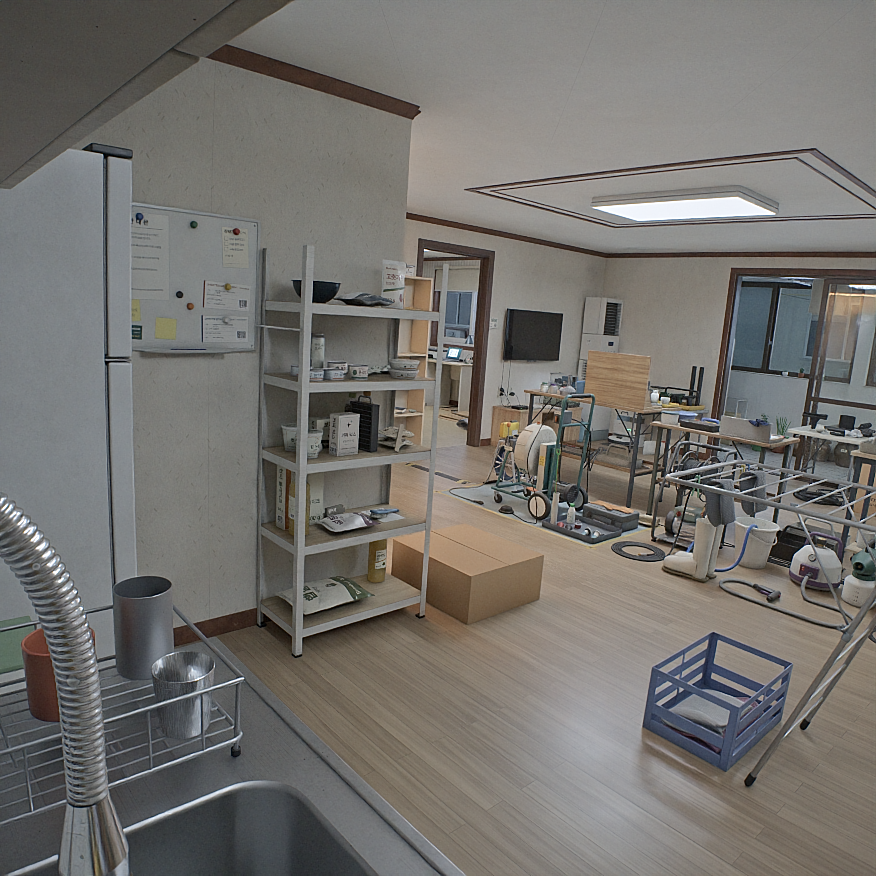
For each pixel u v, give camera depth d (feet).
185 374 8.066
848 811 6.256
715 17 5.941
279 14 6.588
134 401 7.715
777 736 6.326
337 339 9.433
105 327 5.294
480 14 6.330
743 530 13.007
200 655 2.605
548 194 15.303
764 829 5.992
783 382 27.077
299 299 8.911
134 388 7.687
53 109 1.322
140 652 2.793
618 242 22.860
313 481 9.105
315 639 9.121
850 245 18.679
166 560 8.344
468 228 21.470
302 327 7.787
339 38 7.137
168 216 7.531
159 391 7.891
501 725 7.449
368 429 9.060
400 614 10.087
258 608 9.299
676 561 12.465
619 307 26.252
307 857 2.341
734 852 5.697
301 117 8.410
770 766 6.936
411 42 7.135
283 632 9.246
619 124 9.535
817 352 21.115
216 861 2.359
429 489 9.617
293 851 2.410
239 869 2.430
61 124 1.442
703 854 5.665
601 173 12.626
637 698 8.171
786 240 18.981
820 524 16.628
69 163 4.854
